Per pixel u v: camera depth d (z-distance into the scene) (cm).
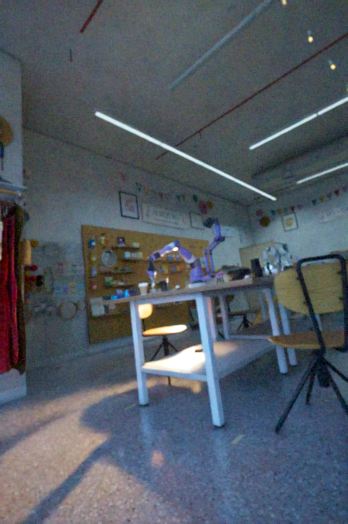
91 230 451.2
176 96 387.0
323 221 770.4
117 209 510.5
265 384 189.6
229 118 451.4
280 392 172.0
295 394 127.0
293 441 116.7
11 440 151.4
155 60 324.3
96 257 446.4
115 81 347.5
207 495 91.7
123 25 278.9
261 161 620.5
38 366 349.4
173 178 653.2
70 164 456.4
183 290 139.8
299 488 89.6
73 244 427.0
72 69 322.3
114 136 461.4
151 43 302.2
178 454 117.8
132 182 549.8
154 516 85.5
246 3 272.5
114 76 339.7
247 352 184.6
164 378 235.5
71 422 165.8
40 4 250.7
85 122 417.2
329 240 758.5
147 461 115.5
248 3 272.7
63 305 392.8
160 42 302.3
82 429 154.2
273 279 129.8
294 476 95.5
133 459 118.3
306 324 272.0
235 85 379.8
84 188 466.4
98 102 379.7
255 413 147.4
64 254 412.0
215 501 88.6
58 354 371.6
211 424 141.3
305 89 404.8
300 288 117.6
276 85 389.4
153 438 134.3
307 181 779.5
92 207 469.7
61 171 440.6
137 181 568.3
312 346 115.1
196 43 308.9
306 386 176.3
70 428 157.5
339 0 280.6
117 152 511.2
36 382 275.4
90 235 440.2
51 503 97.1
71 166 456.9
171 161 570.7
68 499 98.2
